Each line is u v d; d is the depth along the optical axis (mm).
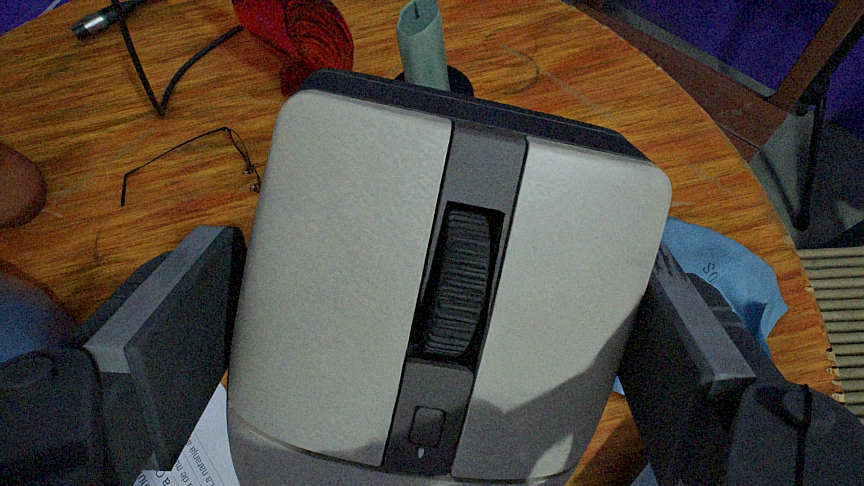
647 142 542
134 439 72
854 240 1131
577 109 566
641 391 87
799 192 1327
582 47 602
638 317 89
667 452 76
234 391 88
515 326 79
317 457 84
